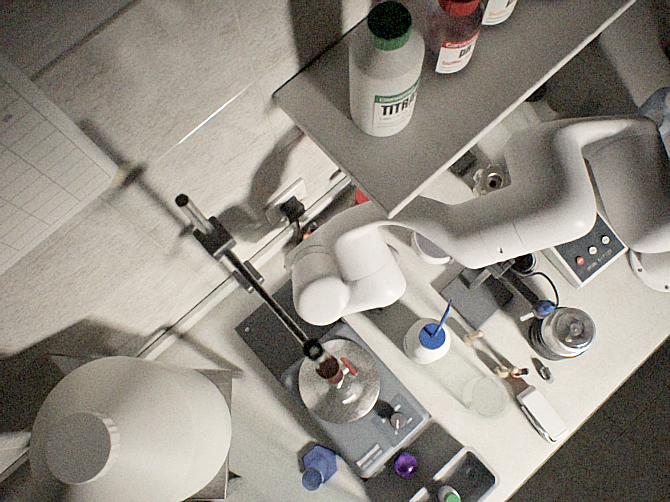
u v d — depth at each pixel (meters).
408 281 1.178
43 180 0.536
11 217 0.544
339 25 0.708
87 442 0.668
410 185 0.680
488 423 1.105
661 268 1.100
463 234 0.733
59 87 0.467
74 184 0.573
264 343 1.152
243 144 0.766
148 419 0.729
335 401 1.011
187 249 0.899
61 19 0.422
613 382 1.114
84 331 0.859
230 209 0.899
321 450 1.099
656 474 1.880
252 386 1.141
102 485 0.698
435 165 0.684
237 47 0.596
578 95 1.260
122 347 1.024
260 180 0.896
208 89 0.616
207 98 0.627
